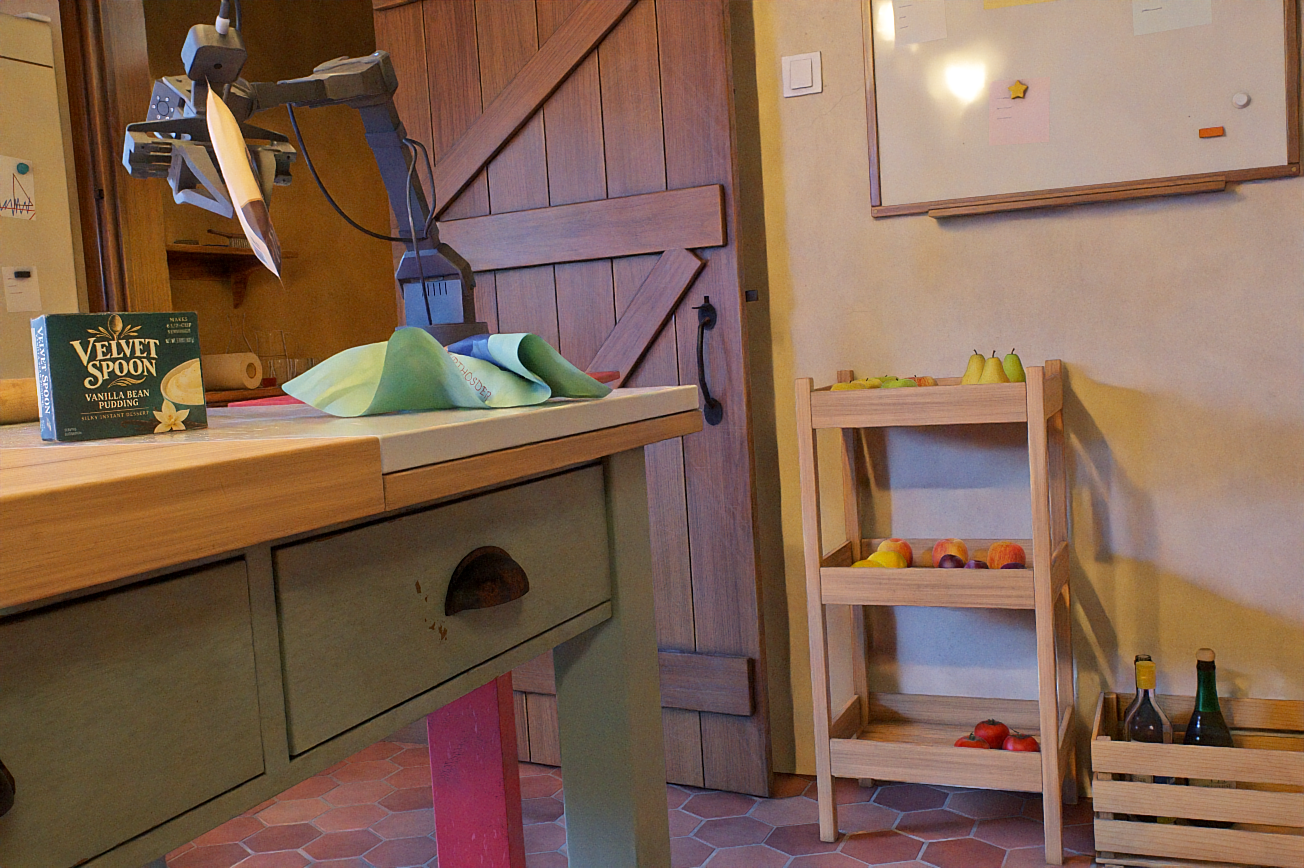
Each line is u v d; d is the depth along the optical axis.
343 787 2.813
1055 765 2.163
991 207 2.381
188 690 0.658
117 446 0.798
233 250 4.387
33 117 3.161
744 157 2.625
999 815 2.415
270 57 4.968
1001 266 2.444
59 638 0.585
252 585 0.707
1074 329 2.402
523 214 2.700
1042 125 2.377
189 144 1.139
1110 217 2.358
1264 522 2.306
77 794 0.592
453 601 0.886
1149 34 2.291
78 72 3.297
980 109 2.419
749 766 2.574
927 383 2.341
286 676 0.730
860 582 2.267
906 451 2.552
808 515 2.293
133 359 0.910
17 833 0.561
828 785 2.329
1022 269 2.429
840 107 2.536
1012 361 2.284
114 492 0.556
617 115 2.580
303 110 5.144
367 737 0.800
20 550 0.511
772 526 2.680
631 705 1.143
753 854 2.309
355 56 5.475
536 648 1.004
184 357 0.936
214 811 0.675
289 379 5.019
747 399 2.499
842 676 2.652
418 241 1.617
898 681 2.605
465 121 2.783
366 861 2.394
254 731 0.702
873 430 2.574
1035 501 2.133
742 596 2.543
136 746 0.625
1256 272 2.271
